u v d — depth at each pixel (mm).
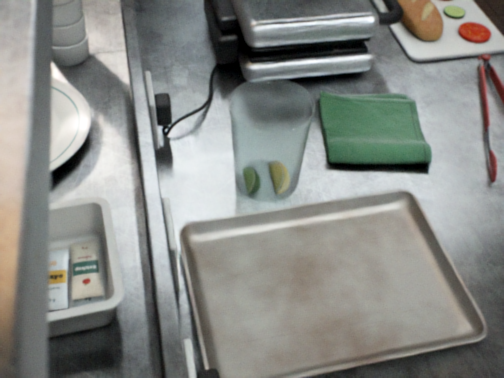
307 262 846
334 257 853
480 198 942
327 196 934
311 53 1084
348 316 792
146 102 909
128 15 1060
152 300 803
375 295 814
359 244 870
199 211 906
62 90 1054
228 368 739
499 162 996
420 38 1197
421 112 1073
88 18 1233
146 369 739
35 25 277
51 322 729
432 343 766
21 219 202
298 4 1063
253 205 918
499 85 1098
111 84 1096
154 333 771
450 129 1046
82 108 1022
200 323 757
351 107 1054
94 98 1069
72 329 756
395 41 1215
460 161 995
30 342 183
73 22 1075
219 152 990
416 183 959
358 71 1119
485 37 1203
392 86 1119
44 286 216
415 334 777
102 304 725
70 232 850
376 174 969
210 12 1146
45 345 205
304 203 924
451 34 1219
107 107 1055
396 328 782
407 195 912
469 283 837
